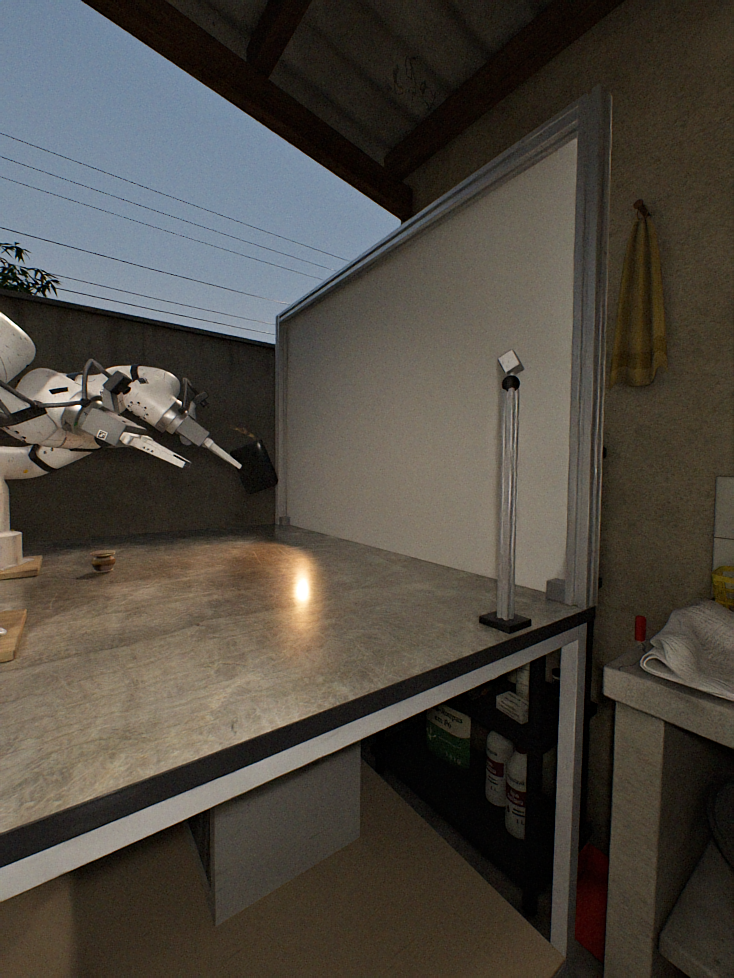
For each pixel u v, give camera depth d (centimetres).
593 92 72.5
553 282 83.5
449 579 95.4
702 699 55.7
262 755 39.2
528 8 125.3
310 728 42.2
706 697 56.2
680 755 68.1
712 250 100.6
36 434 63.9
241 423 260.1
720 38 98.3
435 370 110.7
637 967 65.5
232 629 64.5
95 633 62.2
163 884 92.2
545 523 85.8
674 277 106.9
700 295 102.7
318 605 76.3
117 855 99.0
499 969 76.9
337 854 100.2
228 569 102.6
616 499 119.1
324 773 97.8
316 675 50.4
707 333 101.7
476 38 133.6
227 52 133.1
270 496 273.8
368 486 136.2
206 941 81.0
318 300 158.1
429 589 87.3
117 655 55.0
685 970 62.0
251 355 262.2
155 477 231.5
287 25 124.8
